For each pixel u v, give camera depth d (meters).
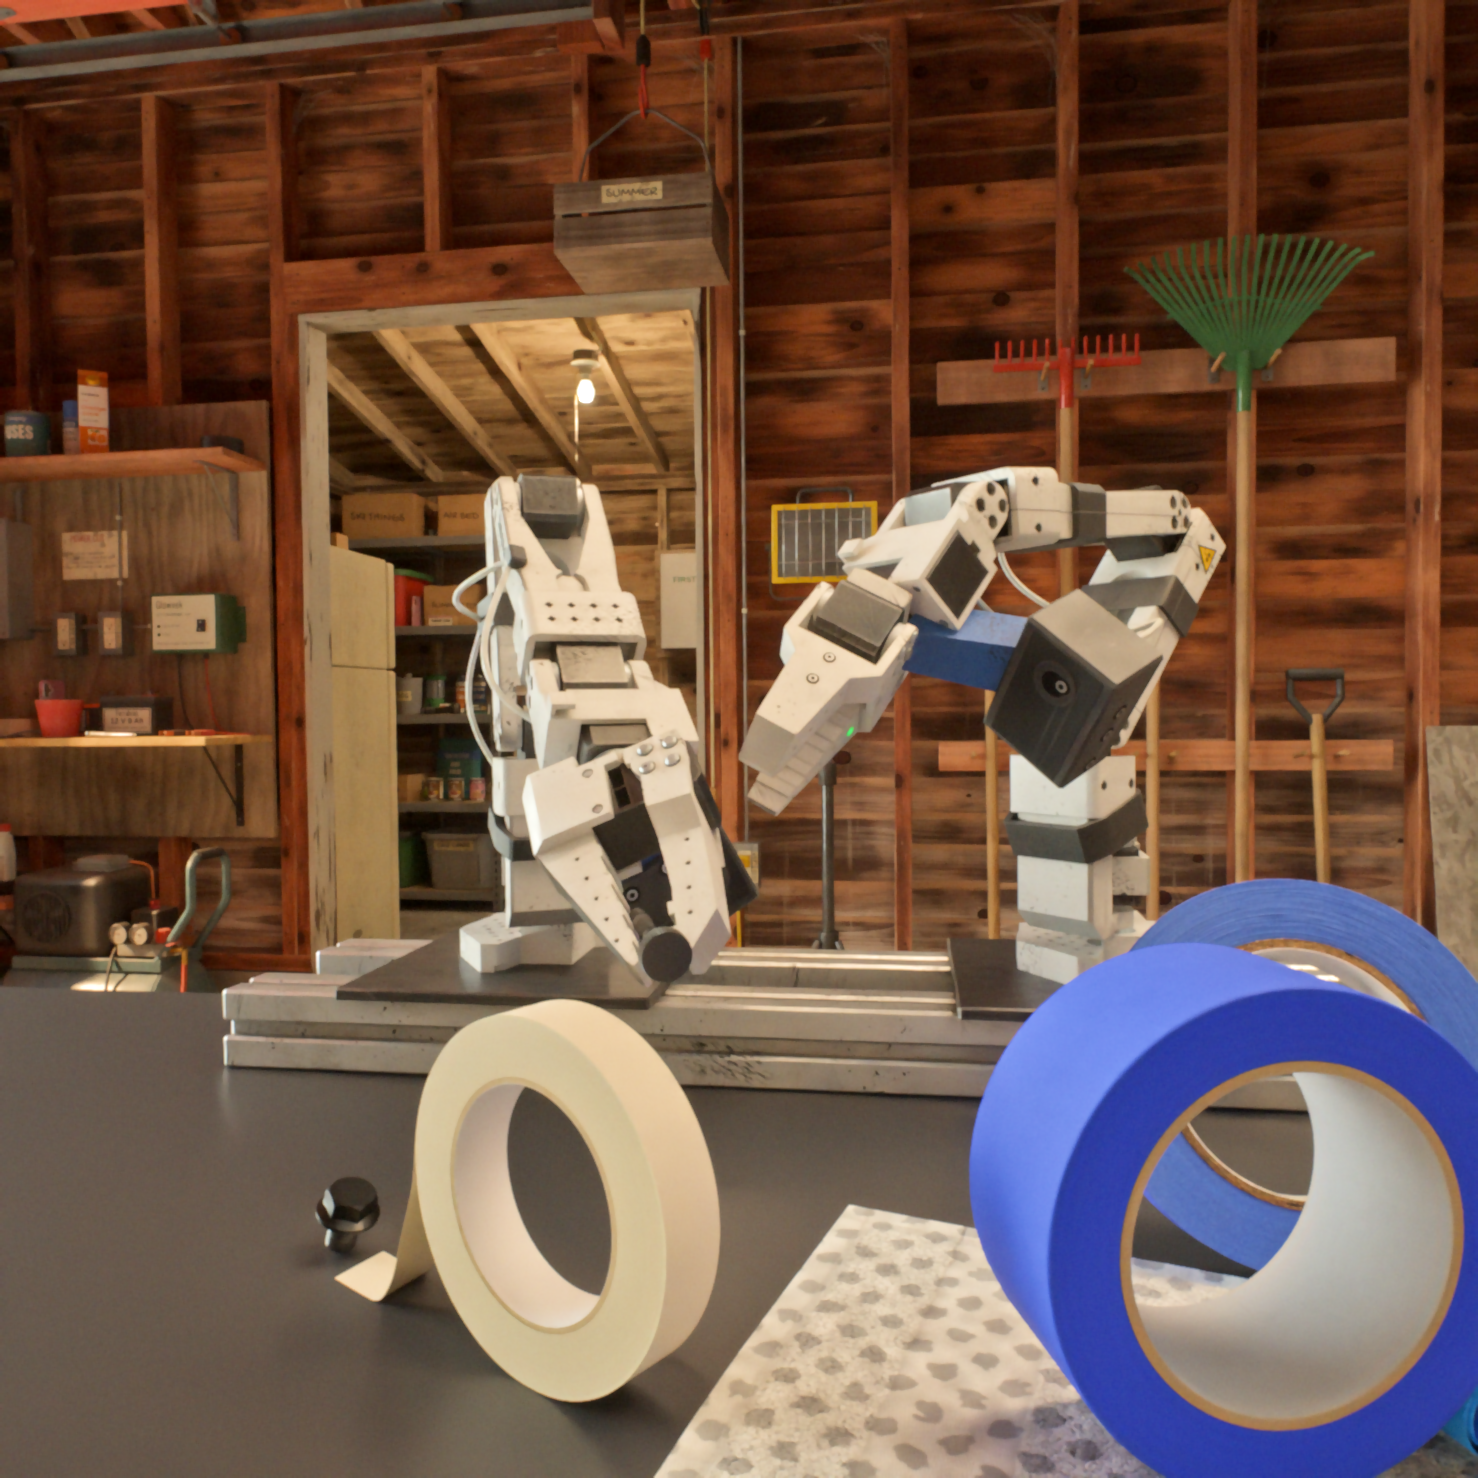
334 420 5.413
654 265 2.481
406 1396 0.303
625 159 3.012
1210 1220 0.352
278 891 3.227
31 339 3.205
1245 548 2.651
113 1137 0.491
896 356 2.827
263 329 3.186
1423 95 2.633
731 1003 0.549
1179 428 2.816
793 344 2.957
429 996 0.554
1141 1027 0.251
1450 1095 0.253
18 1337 0.333
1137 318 2.823
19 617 3.137
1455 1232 0.254
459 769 5.697
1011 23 2.828
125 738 2.830
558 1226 0.402
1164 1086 0.243
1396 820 2.765
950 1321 0.330
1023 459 2.879
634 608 0.518
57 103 3.159
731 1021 0.544
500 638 0.584
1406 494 2.733
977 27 2.843
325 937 3.151
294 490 3.084
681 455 5.734
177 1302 0.353
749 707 3.006
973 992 0.541
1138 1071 0.242
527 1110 0.520
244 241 3.189
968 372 2.779
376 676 3.699
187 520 3.114
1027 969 0.583
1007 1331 0.324
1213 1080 0.245
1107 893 0.543
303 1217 0.411
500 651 0.583
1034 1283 0.249
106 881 2.881
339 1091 0.548
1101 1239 0.242
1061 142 2.751
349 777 3.518
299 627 3.093
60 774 3.195
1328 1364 0.264
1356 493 2.758
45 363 3.257
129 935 2.834
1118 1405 0.244
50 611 3.186
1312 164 2.752
